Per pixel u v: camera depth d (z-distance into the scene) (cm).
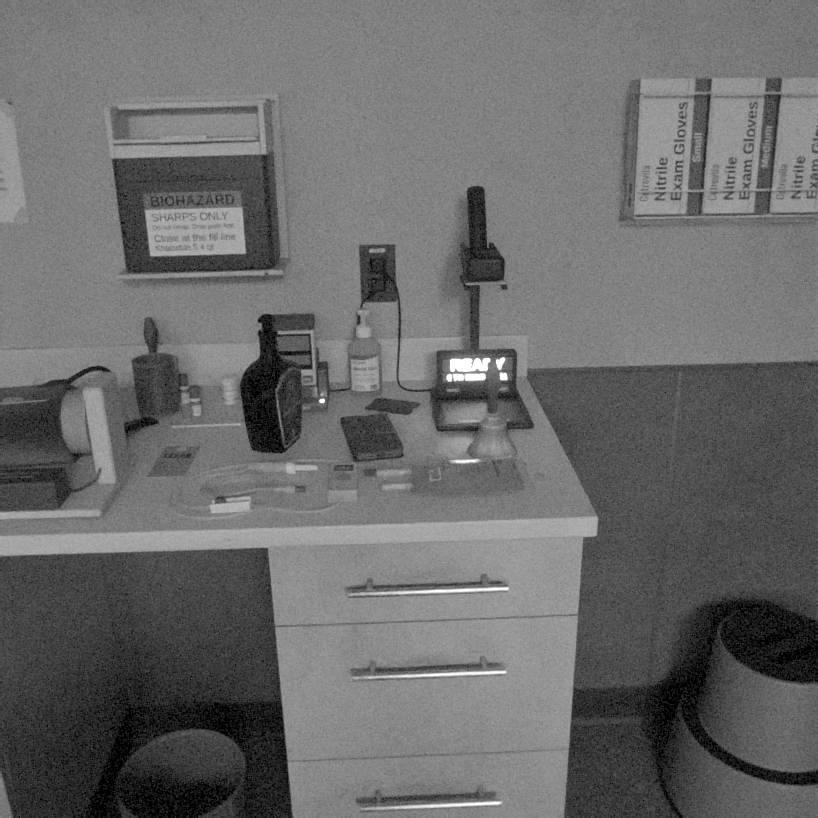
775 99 153.3
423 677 127.4
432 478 125.6
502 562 125.5
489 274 142.3
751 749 169.4
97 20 150.3
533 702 134.9
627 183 161.7
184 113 154.6
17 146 157.2
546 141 161.0
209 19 151.0
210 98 154.6
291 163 160.5
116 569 189.8
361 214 164.4
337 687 132.3
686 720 181.8
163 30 151.3
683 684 207.6
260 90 155.7
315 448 143.7
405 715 134.8
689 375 179.0
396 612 127.8
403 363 173.8
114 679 194.1
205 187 148.8
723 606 200.1
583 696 207.4
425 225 165.7
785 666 167.0
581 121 159.9
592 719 209.8
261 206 150.3
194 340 171.9
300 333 157.1
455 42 154.1
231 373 173.1
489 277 142.6
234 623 196.1
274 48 153.2
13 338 170.2
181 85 154.8
